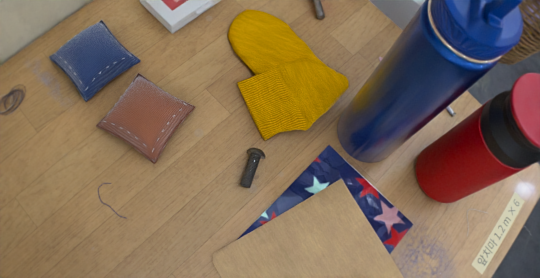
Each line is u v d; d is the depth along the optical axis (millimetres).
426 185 477
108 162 447
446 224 486
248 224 449
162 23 514
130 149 456
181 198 447
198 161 464
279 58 517
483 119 371
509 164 361
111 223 425
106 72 458
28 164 430
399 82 353
